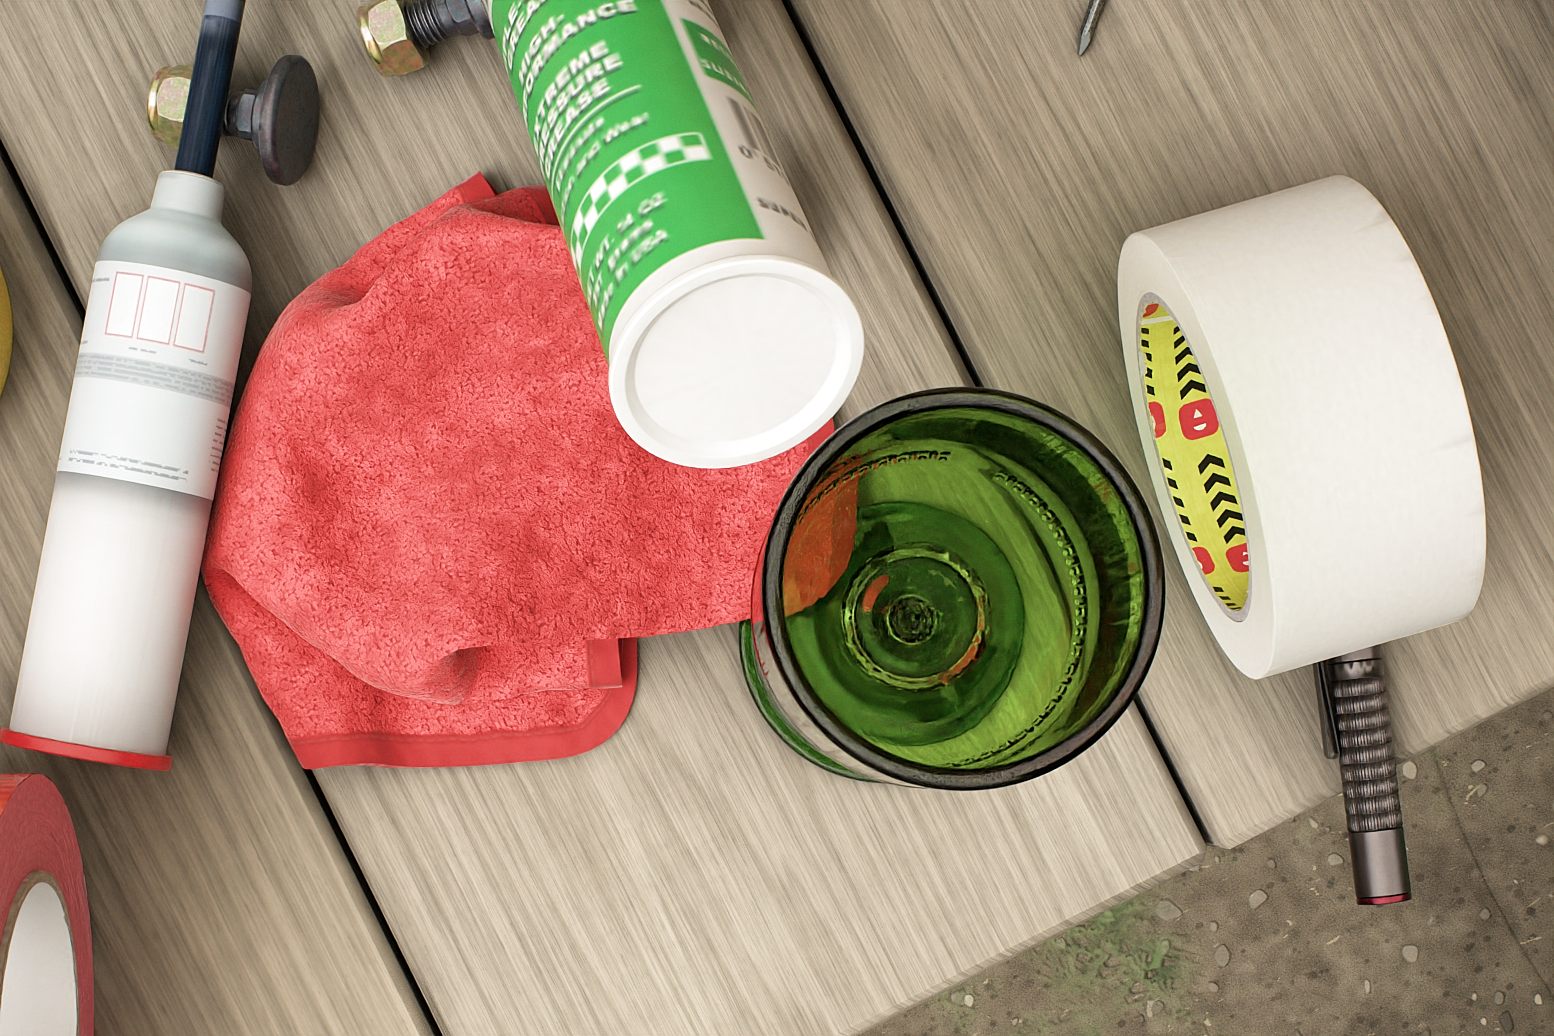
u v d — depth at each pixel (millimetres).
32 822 631
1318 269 604
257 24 706
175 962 697
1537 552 703
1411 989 1560
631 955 698
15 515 701
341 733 685
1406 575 611
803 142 706
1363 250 605
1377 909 1561
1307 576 605
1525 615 703
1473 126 707
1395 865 687
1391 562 607
